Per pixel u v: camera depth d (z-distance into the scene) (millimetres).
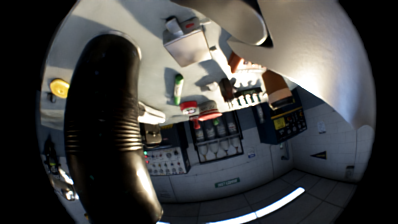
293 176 1950
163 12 75
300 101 1886
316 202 592
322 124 1318
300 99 1974
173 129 2037
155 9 68
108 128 56
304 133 1946
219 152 2633
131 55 91
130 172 60
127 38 83
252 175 2429
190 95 320
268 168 2433
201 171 2541
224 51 163
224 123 2584
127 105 80
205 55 124
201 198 2346
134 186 57
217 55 171
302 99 1902
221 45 148
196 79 238
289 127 1804
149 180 83
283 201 1221
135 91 99
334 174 695
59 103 80
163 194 2382
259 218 1106
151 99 276
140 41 101
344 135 662
